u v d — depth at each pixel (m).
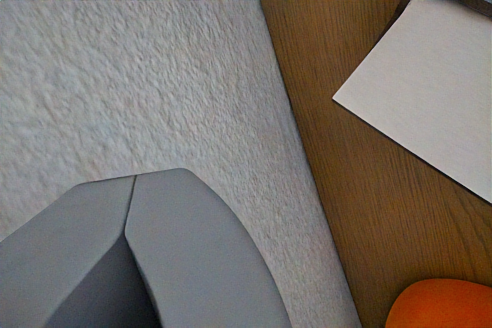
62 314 0.057
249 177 0.207
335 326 0.273
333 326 0.271
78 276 0.061
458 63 0.124
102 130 0.142
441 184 0.201
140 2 0.157
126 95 0.150
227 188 0.192
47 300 0.057
